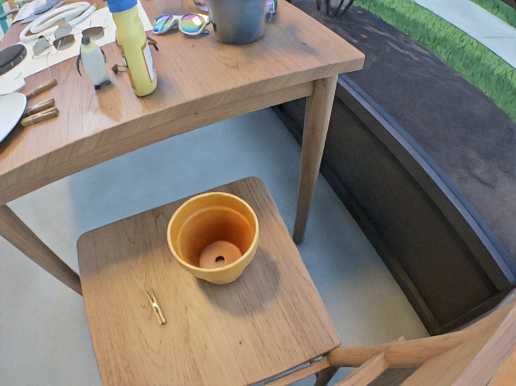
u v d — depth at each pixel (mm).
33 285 1028
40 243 593
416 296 929
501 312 148
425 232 824
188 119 527
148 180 1310
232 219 552
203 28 555
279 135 1440
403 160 786
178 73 491
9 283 1028
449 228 723
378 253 1074
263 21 524
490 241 621
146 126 447
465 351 146
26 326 930
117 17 359
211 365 479
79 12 712
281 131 1456
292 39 550
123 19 361
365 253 1084
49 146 406
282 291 552
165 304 542
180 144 1428
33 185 475
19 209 1243
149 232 631
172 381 462
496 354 122
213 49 535
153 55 536
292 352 488
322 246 1108
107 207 1235
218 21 504
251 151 1386
